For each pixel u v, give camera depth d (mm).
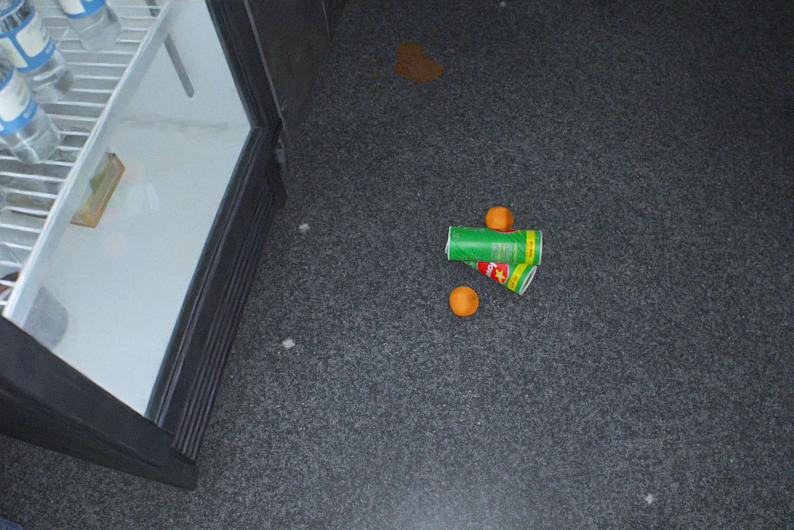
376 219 1431
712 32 1665
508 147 1504
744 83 1574
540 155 1490
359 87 1615
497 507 1140
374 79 1625
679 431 1181
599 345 1271
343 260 1389
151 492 1179
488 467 1175
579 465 1166
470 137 1523
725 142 1487
